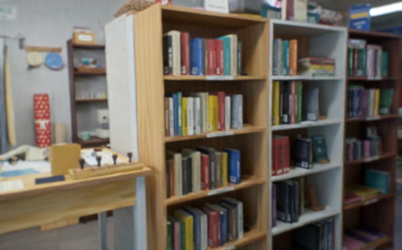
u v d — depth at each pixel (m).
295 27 1.950
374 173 2.609
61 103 3.372
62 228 3.095
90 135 3.242
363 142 2.435
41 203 1.291
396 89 2.516
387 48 2.551
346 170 2.695
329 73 2.142
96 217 3.272
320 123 2.059
